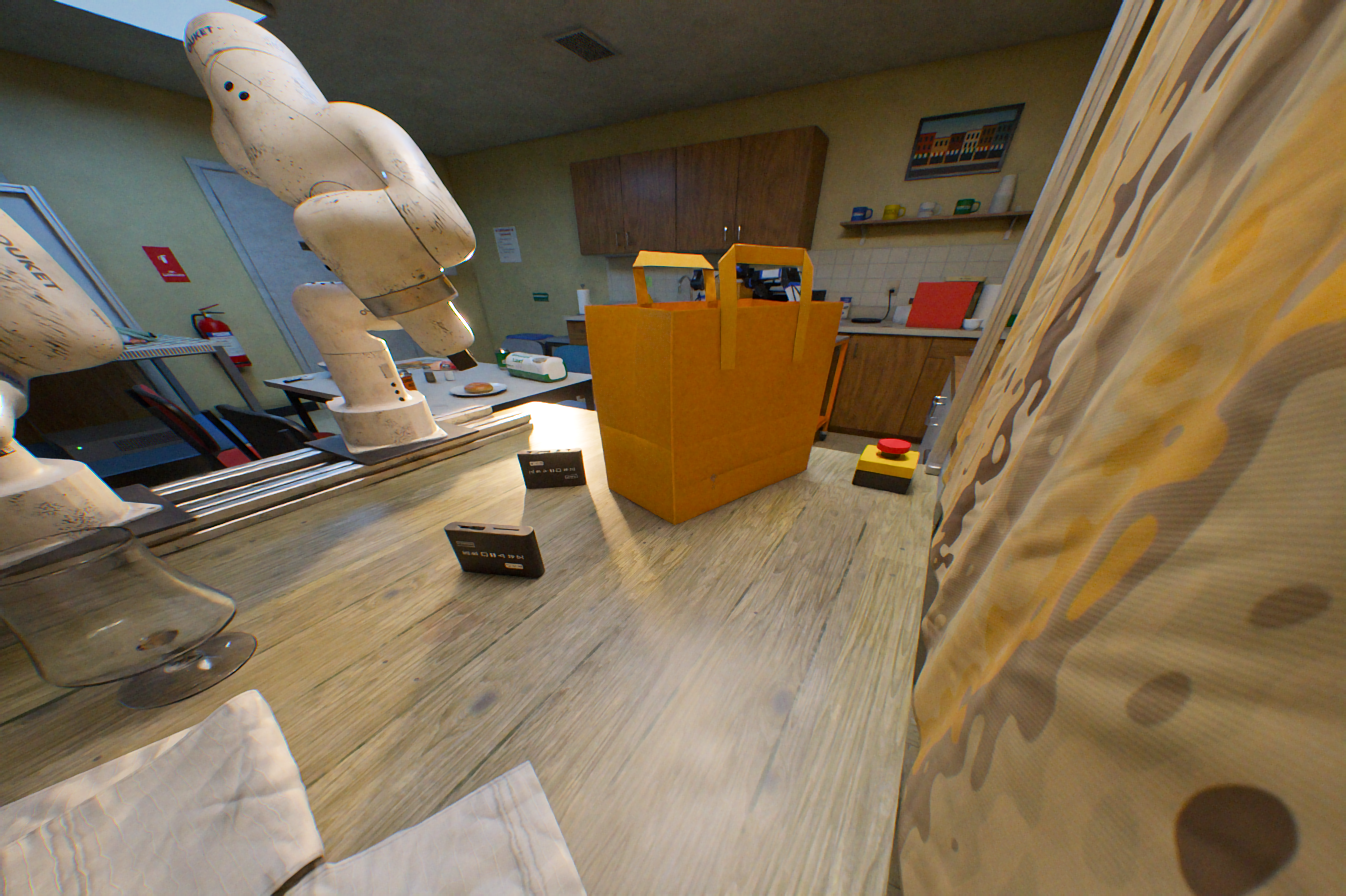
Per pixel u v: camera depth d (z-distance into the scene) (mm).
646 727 275
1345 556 69
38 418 2446
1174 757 88
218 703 292
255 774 237
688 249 2972
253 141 326
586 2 1722
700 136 2840
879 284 2828
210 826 220
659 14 1801
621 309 422
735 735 270
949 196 2442
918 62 2205
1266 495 84
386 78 2354
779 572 421
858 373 2643
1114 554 124
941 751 203
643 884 203
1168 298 149
